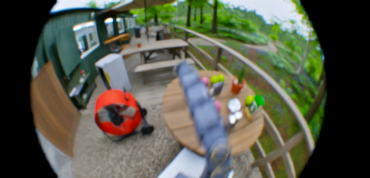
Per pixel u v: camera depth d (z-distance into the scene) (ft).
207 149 0.566
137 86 7.411
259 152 2.565
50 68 1.692
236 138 1.445
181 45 7.271
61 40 2.293
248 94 2.302
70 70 3.985
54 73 2.149
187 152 1.805
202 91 0.771
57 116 2.153
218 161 0.502
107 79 4.960
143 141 4.200
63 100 3.036
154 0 8.242
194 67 9.531
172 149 3.962
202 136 0.607
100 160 2.927
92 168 2.369
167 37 18.595
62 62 2.893
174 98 2.264
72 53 4.095
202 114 0.671
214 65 5.607
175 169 1.516
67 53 3.395
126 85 6.520
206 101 0.726
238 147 1.304
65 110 3.094
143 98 6.429
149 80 7.980
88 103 5.831
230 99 2.196
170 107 2.067
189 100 0.760
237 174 2.640
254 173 2.357
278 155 1.466
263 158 2.191
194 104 0.728
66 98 3.389
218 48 4.834
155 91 6.954
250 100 1.883
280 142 1.616
